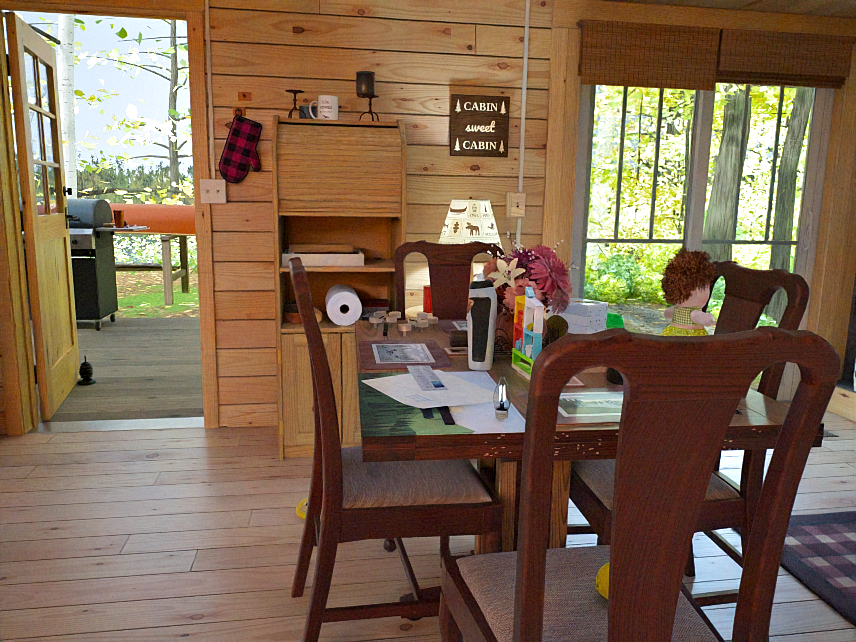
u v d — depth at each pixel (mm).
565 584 1238
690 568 2095
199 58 3050
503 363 1719
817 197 3765
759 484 1649
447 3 3200
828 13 3464
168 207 7183
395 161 2840
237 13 3058
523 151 3373
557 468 1696
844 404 3702
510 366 1689
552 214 3445
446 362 1697
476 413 1310
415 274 3406
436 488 1638
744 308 1755
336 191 2817
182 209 7200
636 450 895
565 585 1235
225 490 2655
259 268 3274
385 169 2835
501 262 1754
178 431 3306
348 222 3278
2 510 2456
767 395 1603
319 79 3170
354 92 3202
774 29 3465
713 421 894
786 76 3476
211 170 3147
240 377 3354
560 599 1192
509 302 1723
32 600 1918
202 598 1942
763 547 971
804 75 3499
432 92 3261
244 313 3301
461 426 1233
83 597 1937
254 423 3394
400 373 1599
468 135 3294
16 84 3113
